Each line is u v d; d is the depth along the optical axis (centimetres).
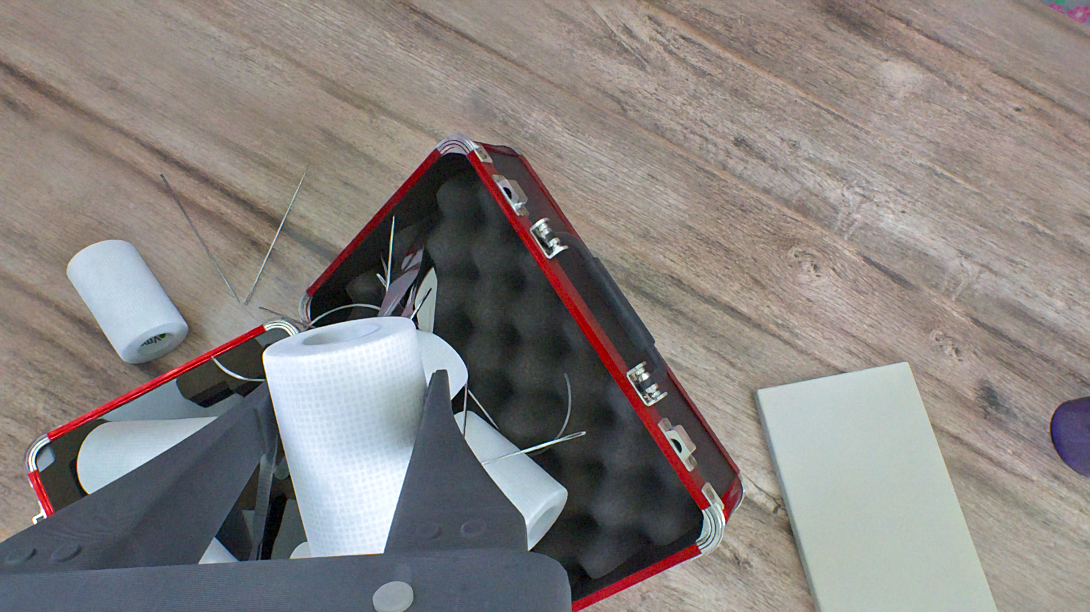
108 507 13.0
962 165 57.3
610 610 43.1
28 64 50.3
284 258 47.9
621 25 57.8
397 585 9.2
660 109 55.5
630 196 52.7
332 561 9.9
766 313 50.9
